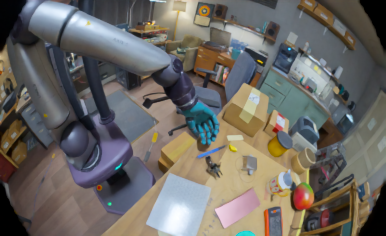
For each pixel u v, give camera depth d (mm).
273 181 332
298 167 394
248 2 1442
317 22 883
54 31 66
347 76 892
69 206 568
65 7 61
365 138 513
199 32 2344
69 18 78
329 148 1073
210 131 411
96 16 1021
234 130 526
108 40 143
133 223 223
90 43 126
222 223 257
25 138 618
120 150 390
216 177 369
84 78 1482
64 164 831
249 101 515
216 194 328
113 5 1088
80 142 250
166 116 1665
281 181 297
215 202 310
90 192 781
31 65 64
